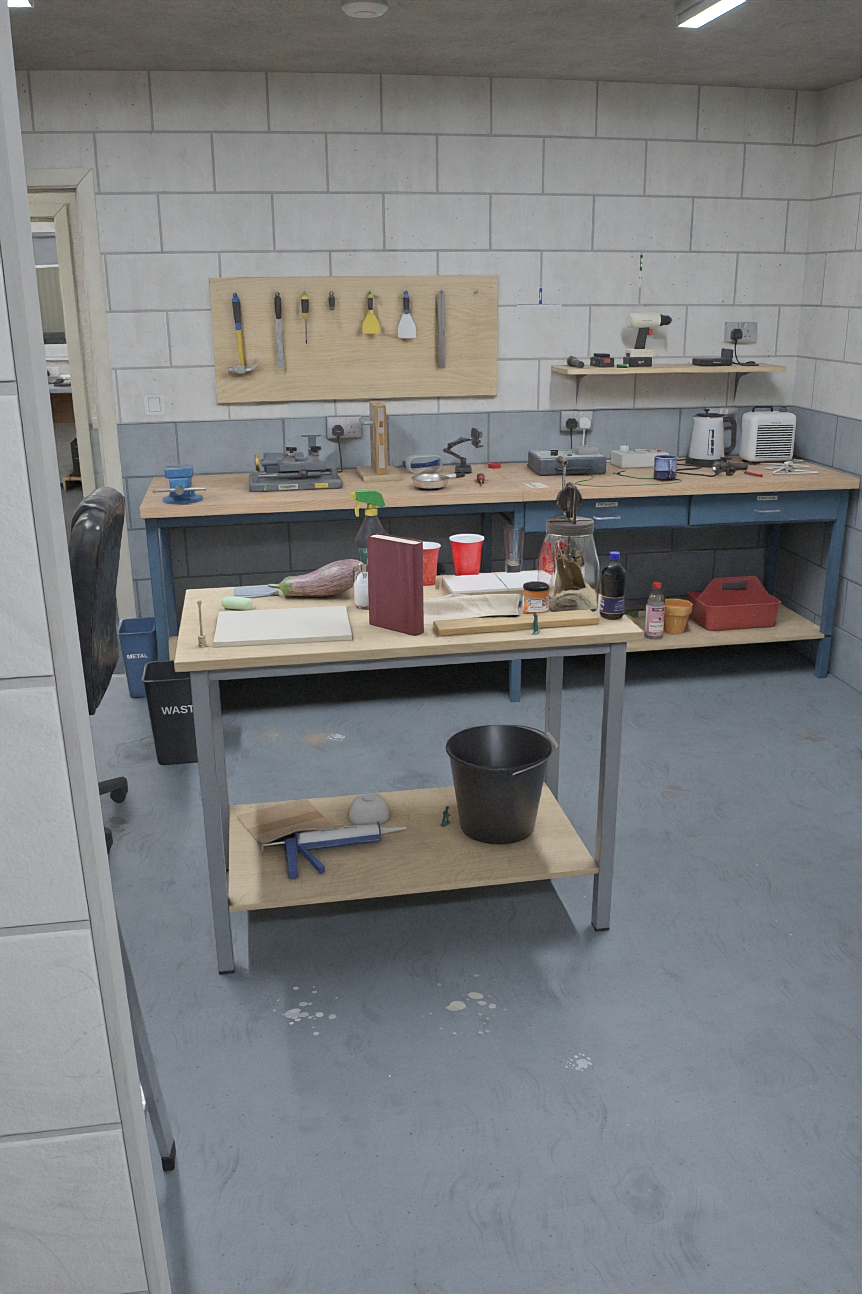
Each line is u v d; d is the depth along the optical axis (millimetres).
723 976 2574
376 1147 2063
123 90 3863
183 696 3671
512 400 4525
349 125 4046
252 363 4255
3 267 706
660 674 4607
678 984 2547
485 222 4260
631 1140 2072
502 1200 1936
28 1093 920
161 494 3966
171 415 4290
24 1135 938
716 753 3820
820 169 4366
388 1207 1922
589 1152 2045
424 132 4104
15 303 735
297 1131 2104
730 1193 1941
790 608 4910
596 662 4762
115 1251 998
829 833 3247
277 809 3007
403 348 4344
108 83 3846
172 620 4488
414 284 4267
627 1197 1937
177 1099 2189
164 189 4004
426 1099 2189
